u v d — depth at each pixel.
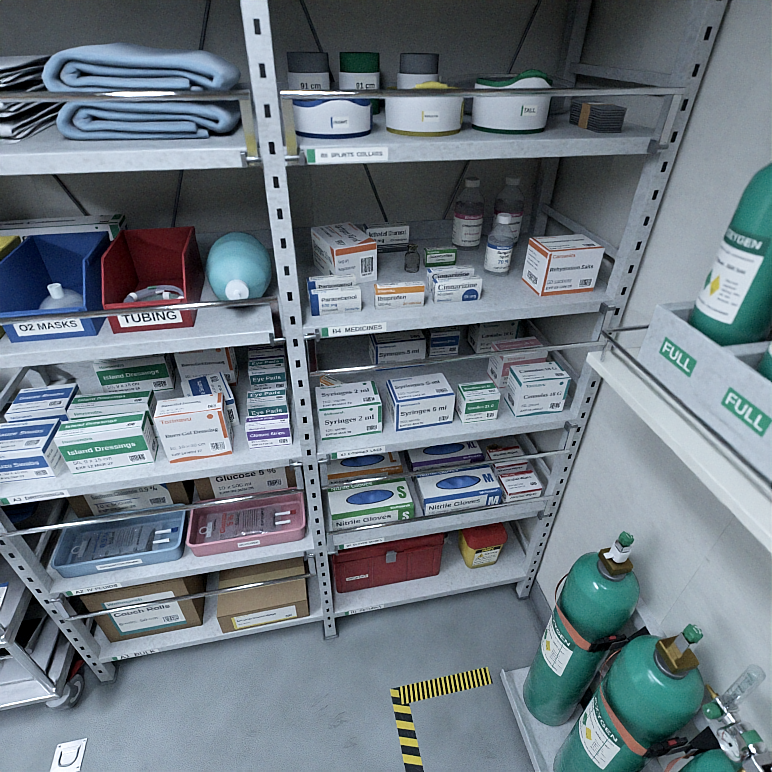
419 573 1.645
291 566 1.590
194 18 0.979
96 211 1.147
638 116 0.988
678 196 0.911
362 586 1.620
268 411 1.189
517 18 1.094
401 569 1.609
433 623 1.686
